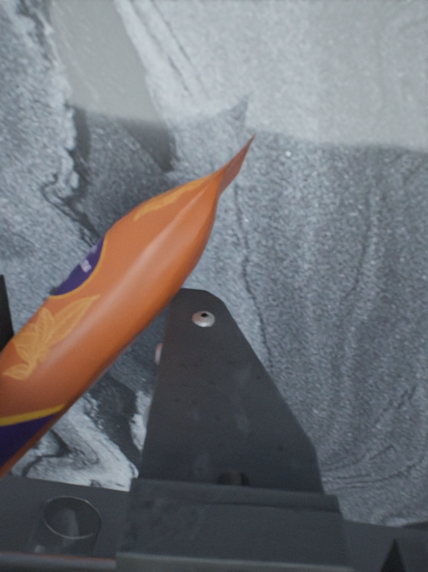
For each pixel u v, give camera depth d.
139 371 0.256
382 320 0.235
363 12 0.181
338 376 0.250
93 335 0.124
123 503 0.300
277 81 0.193
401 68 0.188
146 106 0.199
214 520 0.073
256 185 0.211
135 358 0.252
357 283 0.227
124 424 0.272
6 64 0.196
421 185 0.207
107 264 0.123
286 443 0.095
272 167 0.207
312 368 0.249
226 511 0.074
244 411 0.102
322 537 0.072
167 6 0.184
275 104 0.196
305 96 0.194
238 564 0.068
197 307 0.134
